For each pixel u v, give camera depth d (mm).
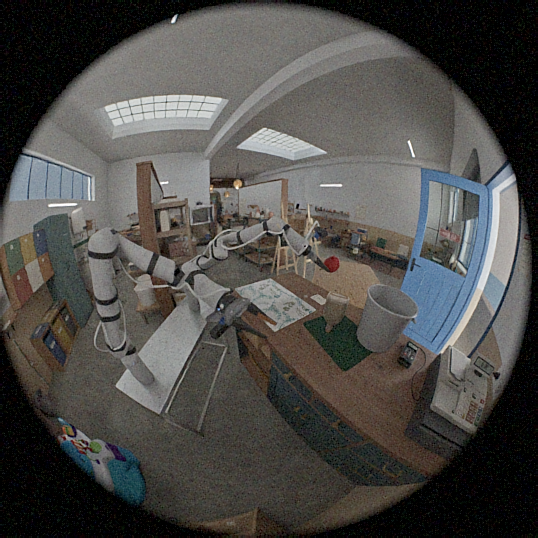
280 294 1029
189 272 471
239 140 4008
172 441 550
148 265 381
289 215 8348
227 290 448
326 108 1863
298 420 636
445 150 1042
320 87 1232
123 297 2287
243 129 3216
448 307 848
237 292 1050
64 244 1017
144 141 2568
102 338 1289
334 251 5273
